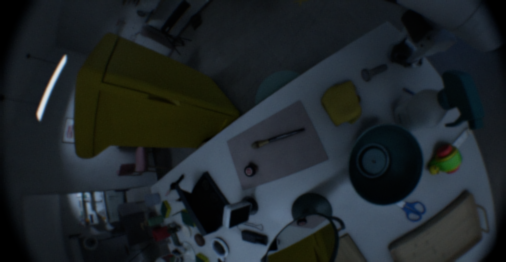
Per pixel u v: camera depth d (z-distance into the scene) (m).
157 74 0.797
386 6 0.768
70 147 1.092
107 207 2.989
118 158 1.735
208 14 2.129
